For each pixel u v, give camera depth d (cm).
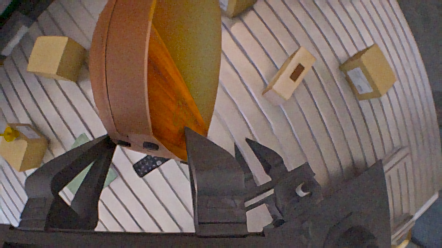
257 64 35.3
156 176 46.3
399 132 35.8
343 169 42.0
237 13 29.9
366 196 39.5
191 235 7.1
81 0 29.9
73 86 38.7
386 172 37.2
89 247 6.6
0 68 35.2
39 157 44.1
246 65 35.6
